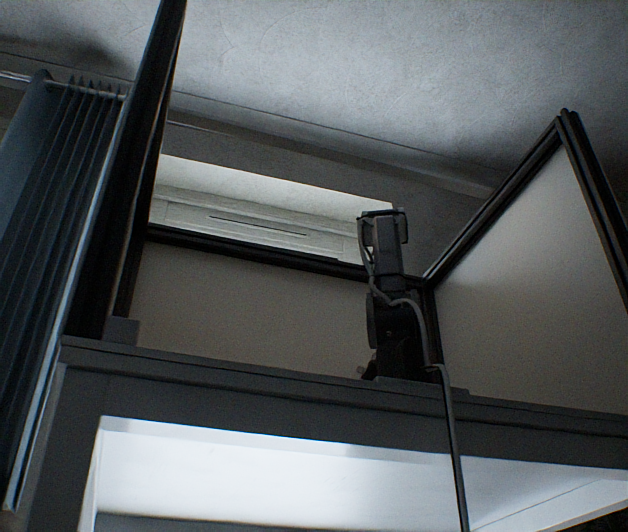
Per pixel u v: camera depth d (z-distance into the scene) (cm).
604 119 218.9
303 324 168.6
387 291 92.4
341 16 184.7
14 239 146.0
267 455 86.2
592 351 116.0
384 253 97.7
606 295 115.2
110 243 71.9
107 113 192.4
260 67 200.1
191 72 201.3
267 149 216.8
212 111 213.2
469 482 99.6
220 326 159.1
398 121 220.0
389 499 108.1
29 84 185.0
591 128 222.6
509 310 146.4
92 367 62.2
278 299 170.7
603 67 199.8
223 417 64.8
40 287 142.6
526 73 202.3
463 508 62.3
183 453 85.4
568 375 121.3
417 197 227.3
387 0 180.2
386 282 93.3
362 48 194.3
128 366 63.4
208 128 138.8
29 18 182.7
